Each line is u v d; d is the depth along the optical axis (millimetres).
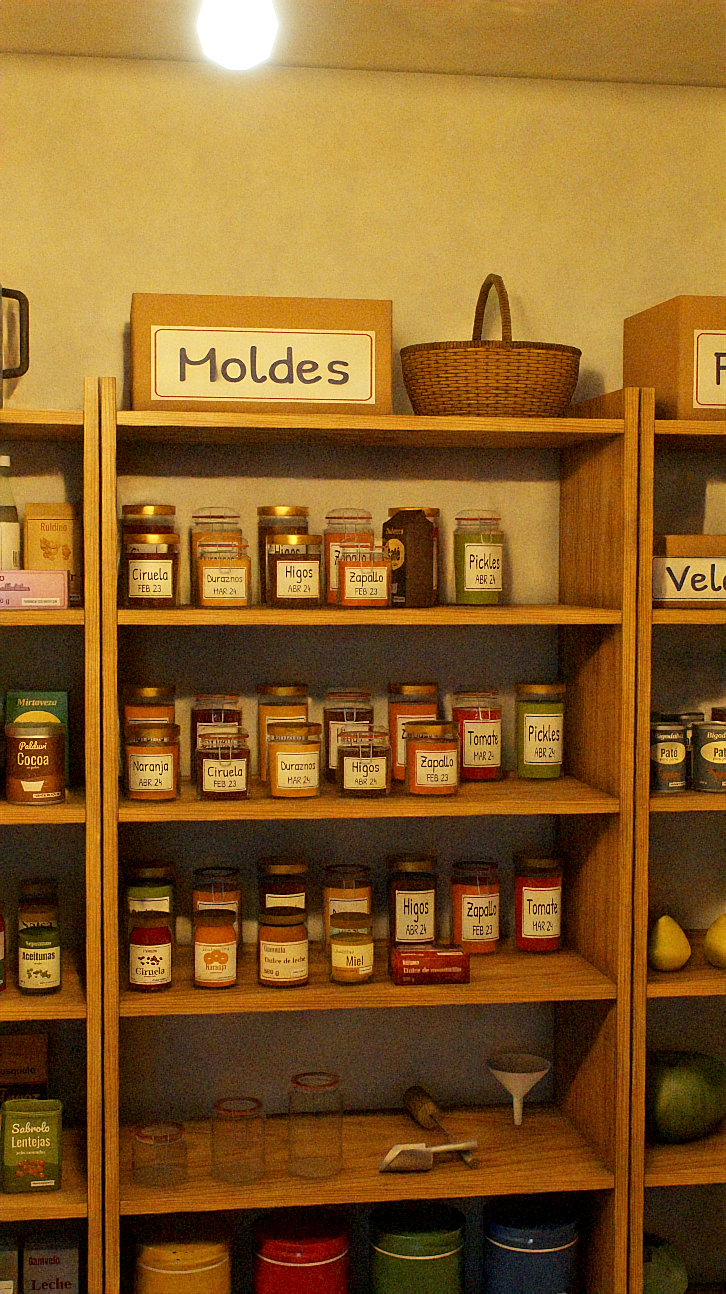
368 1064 3001
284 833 2955
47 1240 2819
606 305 2989
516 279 2962
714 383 2658
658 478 3021
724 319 2655
